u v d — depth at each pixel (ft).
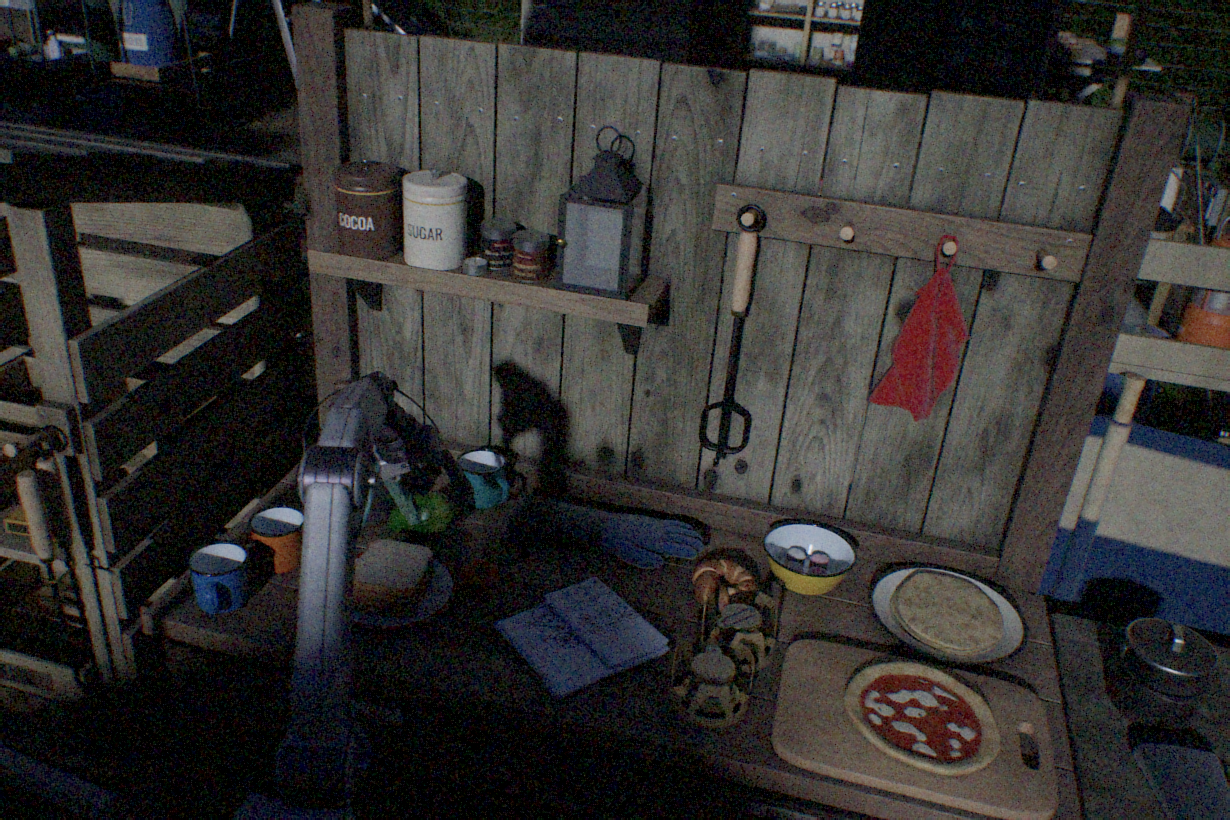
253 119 25.232
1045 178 4.850
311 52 5.408
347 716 3.694
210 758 5.529
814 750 4.486
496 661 4.927
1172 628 5.184
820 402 5.625
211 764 5.549
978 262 5.025
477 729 4.857
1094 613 6.306
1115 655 5.665
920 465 5.631
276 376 6.204
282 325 6.167
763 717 4.718
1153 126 4.550
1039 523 5.490
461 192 5.316
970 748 4.518
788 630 5.261
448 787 6.349
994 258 4.998
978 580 5.627
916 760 4.405
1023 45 18.618
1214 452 5.677
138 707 5.485
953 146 4.891
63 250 4.427
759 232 5.239
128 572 5.155
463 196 5.345
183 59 23.668
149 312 4.957
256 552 5.375
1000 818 4.300
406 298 6.012
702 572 5.479
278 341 6.155
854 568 5.758
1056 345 5.170
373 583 5.067
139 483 5.115
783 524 5.749
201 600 5.063
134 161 4.449
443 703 4.785
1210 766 4.835
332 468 3.616
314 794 3.534
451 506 5.699
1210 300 5.858
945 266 5.140
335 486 3.597
